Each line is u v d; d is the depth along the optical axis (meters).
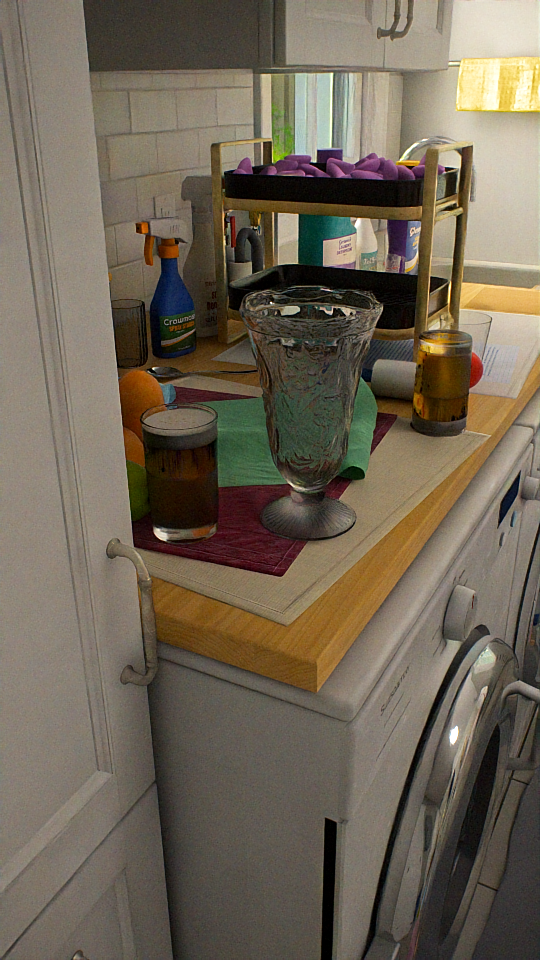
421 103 2.663
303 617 0.719
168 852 0.883
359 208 1.230
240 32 1.108
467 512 0.981
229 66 1.134
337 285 1.547
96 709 0.708
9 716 0.614
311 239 1.819
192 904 0.900
